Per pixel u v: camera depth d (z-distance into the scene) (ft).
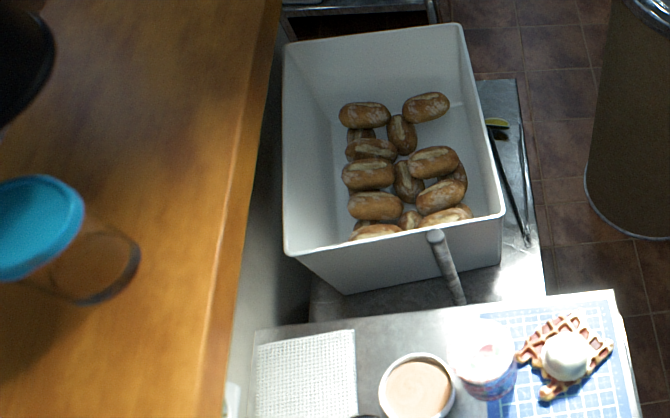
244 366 2.263
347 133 3.331
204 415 1.470
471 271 3.115
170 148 1.810
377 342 2.404
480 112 2.819
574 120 6.999
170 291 1.576
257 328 2.424
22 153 1.745
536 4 8.011
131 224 1.664
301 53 2.994
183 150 1.811
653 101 4.274
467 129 3.584
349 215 3.200
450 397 2.113
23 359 1.441
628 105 4.525
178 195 1.728
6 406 1.381
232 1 2.172
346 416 2.217
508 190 3.335
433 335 2.445
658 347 5.677
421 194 3.080
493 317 2.502
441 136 3.537
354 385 2.280
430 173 3.110
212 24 2.101
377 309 2.955
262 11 2.166
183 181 1.754
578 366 2.257
